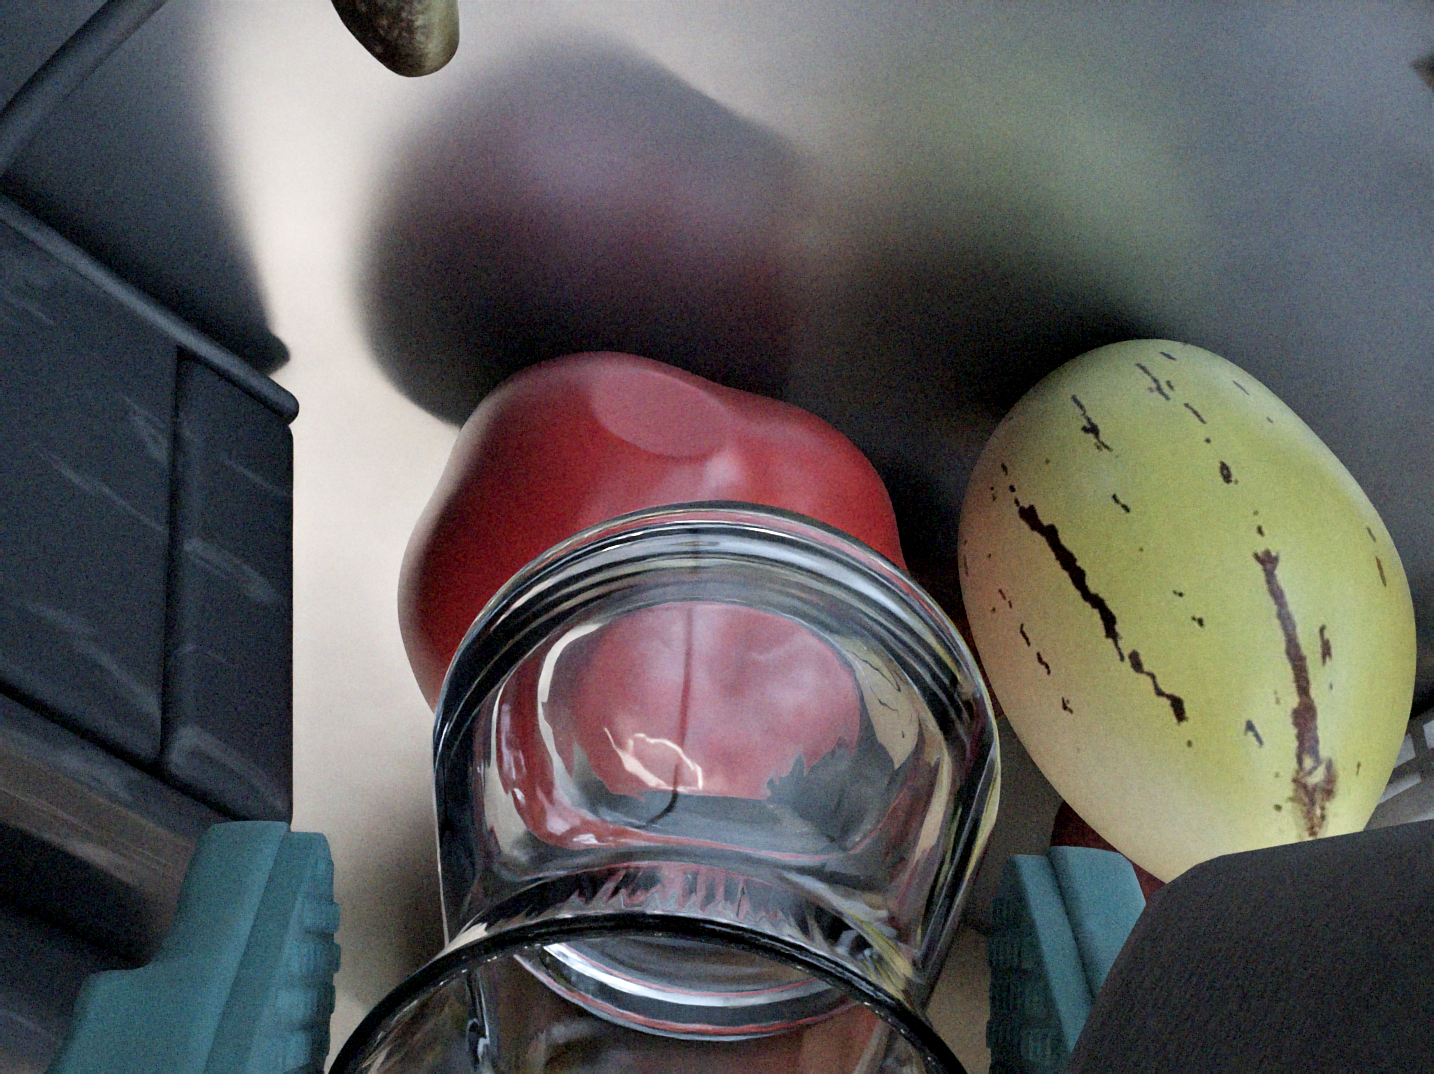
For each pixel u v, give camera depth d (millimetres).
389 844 563
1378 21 423
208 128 415
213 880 226
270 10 399
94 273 423
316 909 231
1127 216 450
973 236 450
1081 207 447
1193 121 435
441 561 425
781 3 409
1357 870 51
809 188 438
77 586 381
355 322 450
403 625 438
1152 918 62
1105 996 63
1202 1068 53
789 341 464
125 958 396
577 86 417
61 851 374
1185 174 444
